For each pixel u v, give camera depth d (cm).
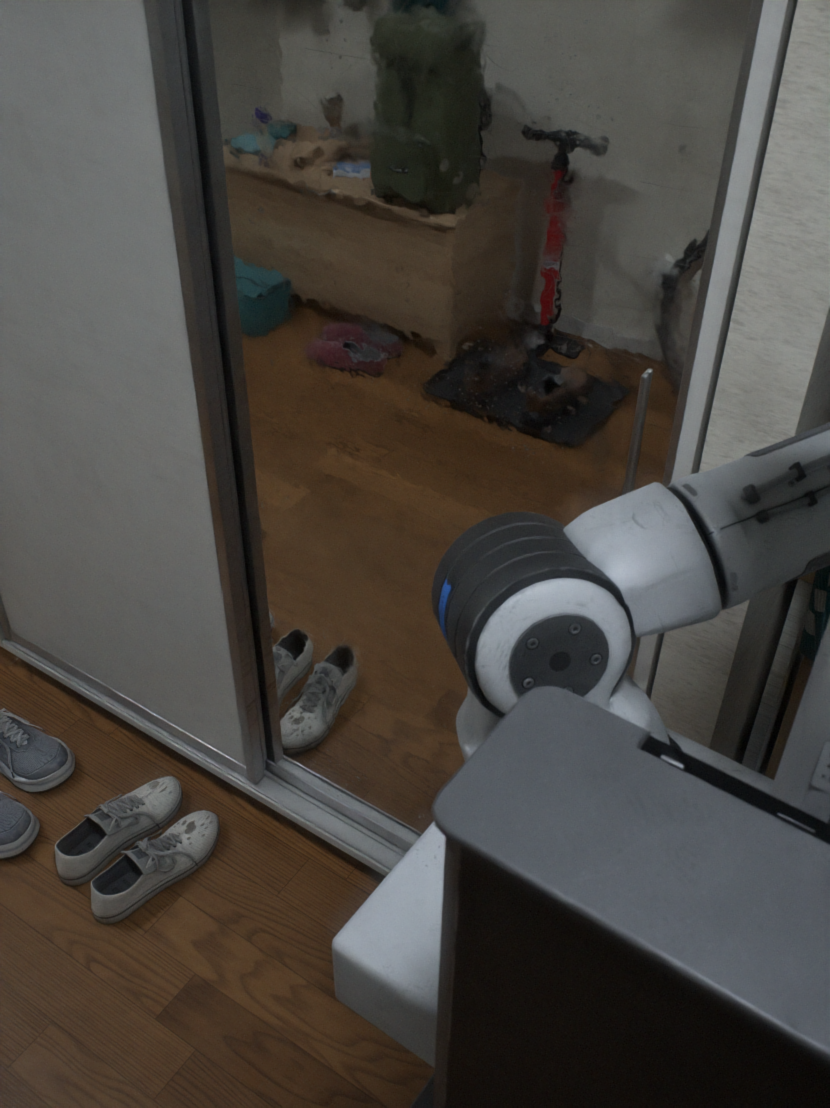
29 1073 172.4
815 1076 39.0
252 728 195.0
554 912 43.5
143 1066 173.4
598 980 44.2
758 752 148.0
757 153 91.0
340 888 198.5
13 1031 177.5
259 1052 175.3
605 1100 49.0
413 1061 174.5
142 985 183.9
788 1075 39.9
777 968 40.3
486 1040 52.8
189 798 213.5
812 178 88.4
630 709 76.4
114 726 227.3
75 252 151.4
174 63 124.5
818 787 53.3
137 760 220.6
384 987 75.4
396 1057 174.9
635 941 41.3
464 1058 55.3
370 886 198.9
